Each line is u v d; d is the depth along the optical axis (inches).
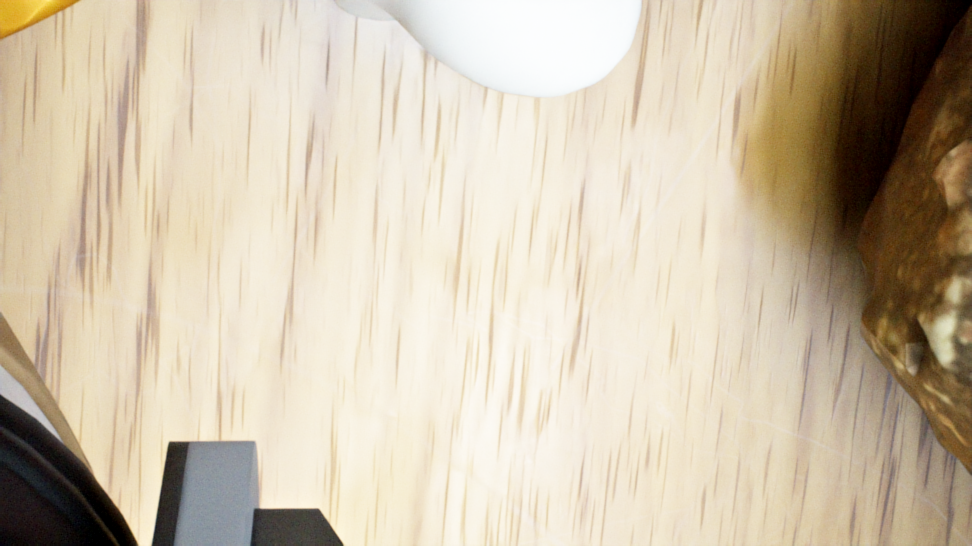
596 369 12.13
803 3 11.80
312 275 11.55
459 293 11.79
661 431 12.35
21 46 10.81
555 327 11.99
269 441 11.76
